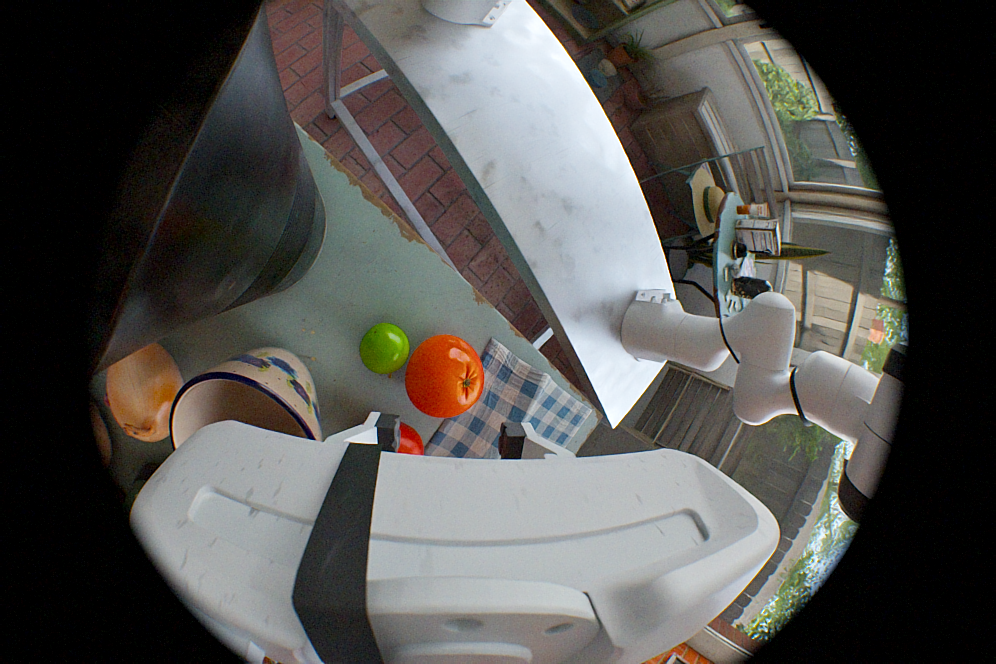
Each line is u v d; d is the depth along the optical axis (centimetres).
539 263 51.2
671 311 57.4
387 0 25.7
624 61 117.7
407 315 23.2
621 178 56.6
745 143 117.6
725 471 85.0
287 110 5.4
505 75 40.0
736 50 65.0
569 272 54.6
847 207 73.8
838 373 20.3
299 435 16.8
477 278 117.7
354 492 5.8
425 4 28.4
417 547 5.5
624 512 6.9
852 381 17.4
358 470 7.0
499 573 5.0
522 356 29.2
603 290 59.8
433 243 93.0
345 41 66.7
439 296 24.1
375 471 7.1
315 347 20.2
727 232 79.1
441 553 5.4
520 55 39.9
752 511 5.1
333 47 39.4
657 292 68.1
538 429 31.9
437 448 26.7
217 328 15.9
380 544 5.3
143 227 5.8
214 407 12.0
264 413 17.5
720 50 74.2
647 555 5.3
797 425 153.9
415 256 22.5
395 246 21.6
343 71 72.1
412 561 5.0
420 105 37.5
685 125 110.4
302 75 64.7
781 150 98.5
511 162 44.7
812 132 160.4
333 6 24.5
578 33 104.4
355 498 5.5
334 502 5.1
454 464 8.8
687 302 154.0
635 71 130.8
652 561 5.1
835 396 19.8
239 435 7.2
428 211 102.8
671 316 56.1
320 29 58.8
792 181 107.6
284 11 44.7
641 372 72.8
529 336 134.8
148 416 8.8
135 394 8.0
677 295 162.7
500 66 39.1
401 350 20.2
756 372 37.2
